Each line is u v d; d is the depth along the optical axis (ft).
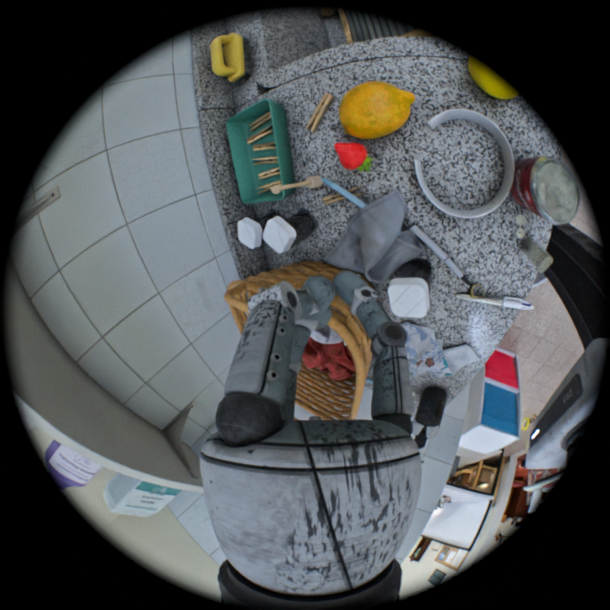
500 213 0.493
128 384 0.954
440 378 1.211
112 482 0.575
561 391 0.297
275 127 0.725
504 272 0.606
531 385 2.615
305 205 1.098
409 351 1.186
